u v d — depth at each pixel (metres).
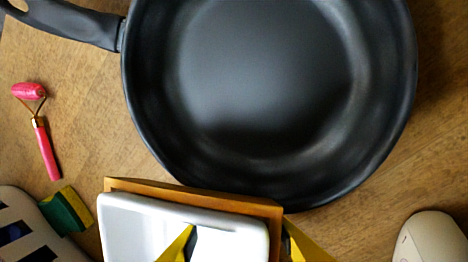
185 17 0.180
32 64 0.264
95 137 0.268
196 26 0.183
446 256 0.140
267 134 0.197
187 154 0.208
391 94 0.137
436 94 0.151
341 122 0.173
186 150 0.209
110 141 0.262
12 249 0.307
